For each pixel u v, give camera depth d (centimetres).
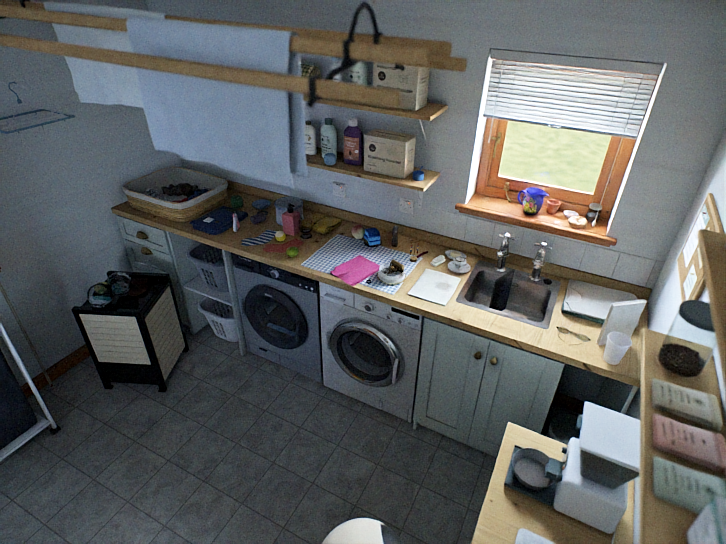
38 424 248.5
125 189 287.3
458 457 250.2
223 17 260.3
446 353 222.5
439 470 243.5
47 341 280.4
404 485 236.0
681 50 175.2
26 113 232.5
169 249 288.4
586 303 215.9
